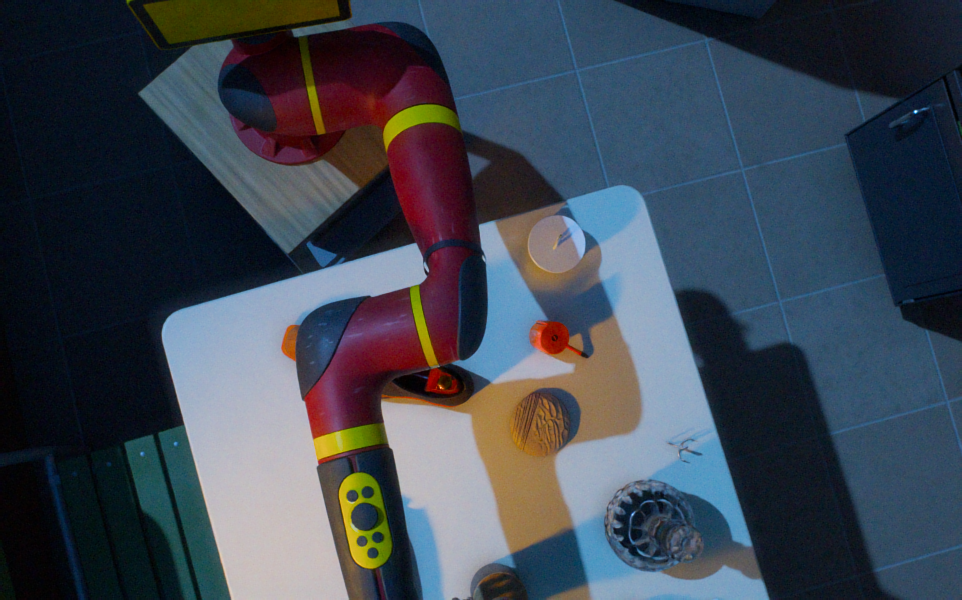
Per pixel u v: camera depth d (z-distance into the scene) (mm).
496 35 2371
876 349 2348
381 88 1315
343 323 1161
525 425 1523
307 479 1511
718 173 2369
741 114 2387
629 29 2392
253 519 1501
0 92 2288
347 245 2149
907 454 2327
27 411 2220
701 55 2396
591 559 1524
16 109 2286
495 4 2378
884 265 2280
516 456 1533
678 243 2346
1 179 2268
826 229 2370
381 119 1324
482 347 1547
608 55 2382
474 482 1526
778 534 2290
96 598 1758
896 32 2431
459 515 1519
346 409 1152
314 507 1508
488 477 1528
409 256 1555
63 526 1781
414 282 1551
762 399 2320
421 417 1531
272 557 1497
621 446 1544
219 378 1519
